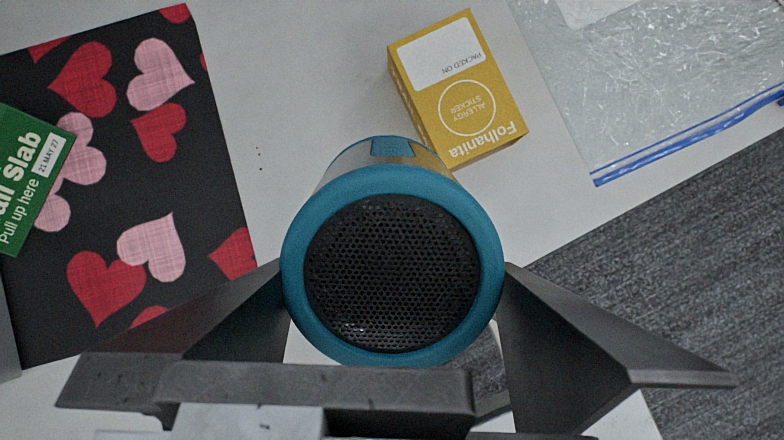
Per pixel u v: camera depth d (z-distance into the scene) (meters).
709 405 1.133
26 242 0.340
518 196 0.326
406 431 0.074
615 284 1.156
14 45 0.350
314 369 0.070
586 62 0.328
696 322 1.143
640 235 1.159
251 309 0.114
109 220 0.338
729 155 0.321
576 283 1.161
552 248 0.324
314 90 0.337
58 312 0.336
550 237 0.324
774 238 1.144
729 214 1.151
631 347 0.084
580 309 0.108
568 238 0.323
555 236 0.324
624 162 0.324
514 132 0.288
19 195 0.333
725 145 0.321
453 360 1.166
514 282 0.140
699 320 1.143
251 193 0.336
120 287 0.335
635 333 0.092
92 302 0.336
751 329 1.136
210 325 0.091
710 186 1.157
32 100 0.345
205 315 0.097
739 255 1.146
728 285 1.144
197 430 0.064
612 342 0.086
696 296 1.146
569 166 0.326
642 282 1.154
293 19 0.340
